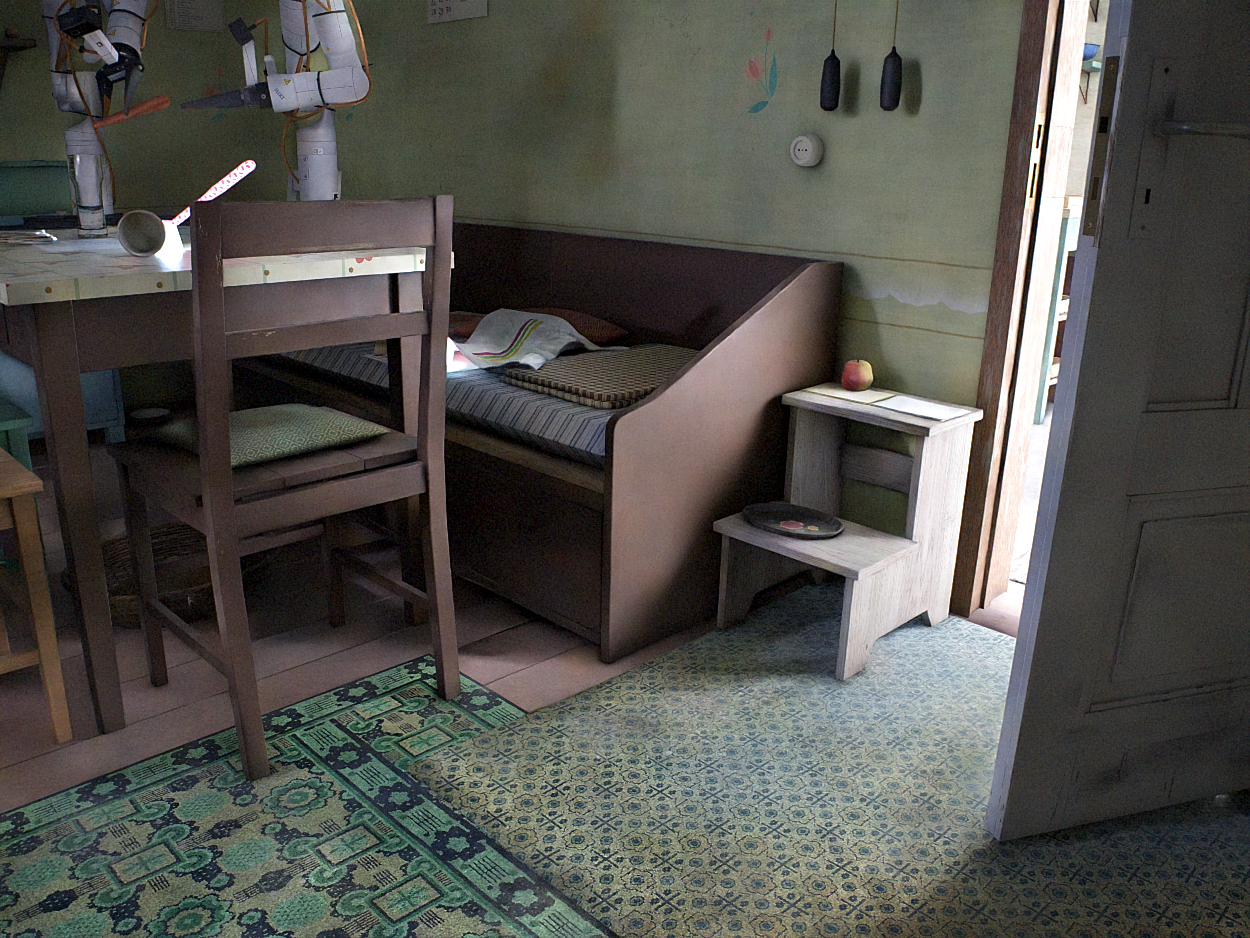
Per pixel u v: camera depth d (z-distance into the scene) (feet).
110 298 4.907
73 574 5.095
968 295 6.608
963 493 6.723
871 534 6.428
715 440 6.544
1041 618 4.254
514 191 9.644
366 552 7.964
